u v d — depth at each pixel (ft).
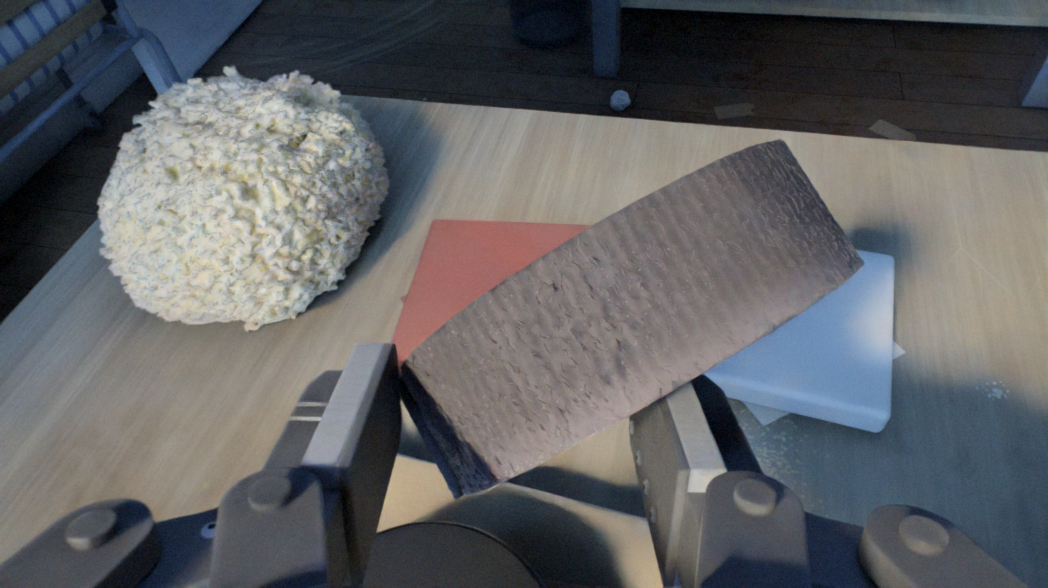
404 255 1.117
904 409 0.868
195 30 6.358
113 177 0.966
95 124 5.915
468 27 6.634
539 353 0.331
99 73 4.705
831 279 0.345
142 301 0.970
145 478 0.892
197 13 6.360
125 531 0.260
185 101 1.017
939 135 5.054
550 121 1.319
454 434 0.380
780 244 0.338
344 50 6.544
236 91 1.026
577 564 0.688
